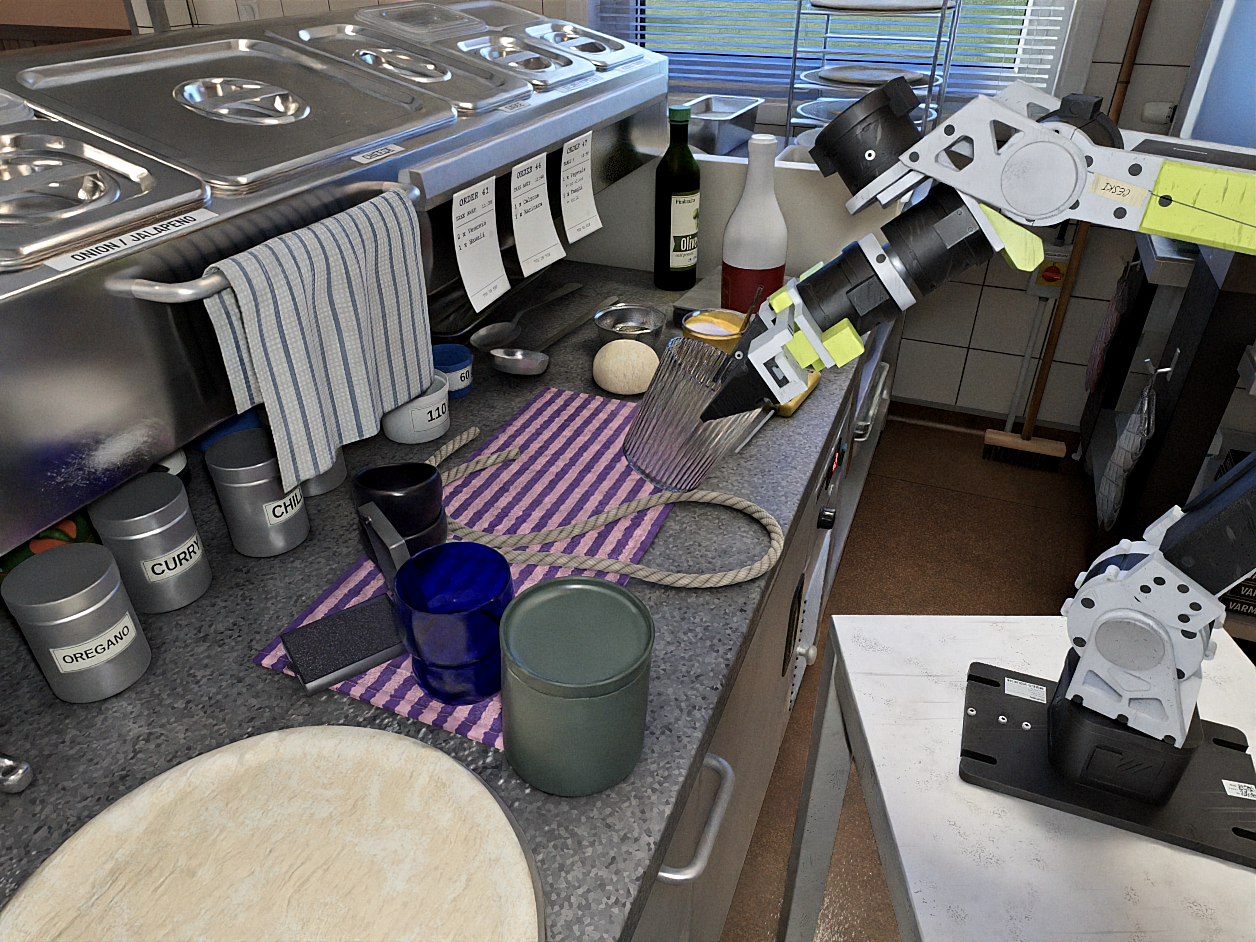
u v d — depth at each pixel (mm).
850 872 1464
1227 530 515
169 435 580
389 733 601
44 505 507
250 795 566
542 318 1274
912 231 567
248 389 615
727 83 2479
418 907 500
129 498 699
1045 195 495
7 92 634
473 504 857
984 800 647
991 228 550
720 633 705
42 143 604
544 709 524
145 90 730
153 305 548
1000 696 721
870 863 1478
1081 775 643
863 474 2211
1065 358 2505
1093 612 597
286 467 622
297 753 593
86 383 516
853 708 735
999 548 2221
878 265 575
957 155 2348
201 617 725
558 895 515
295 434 621
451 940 486
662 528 829
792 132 2485
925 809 640
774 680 1208
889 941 1364
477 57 1016
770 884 1446
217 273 544
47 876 511
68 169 580
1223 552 522
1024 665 764
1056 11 2173
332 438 658
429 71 942
